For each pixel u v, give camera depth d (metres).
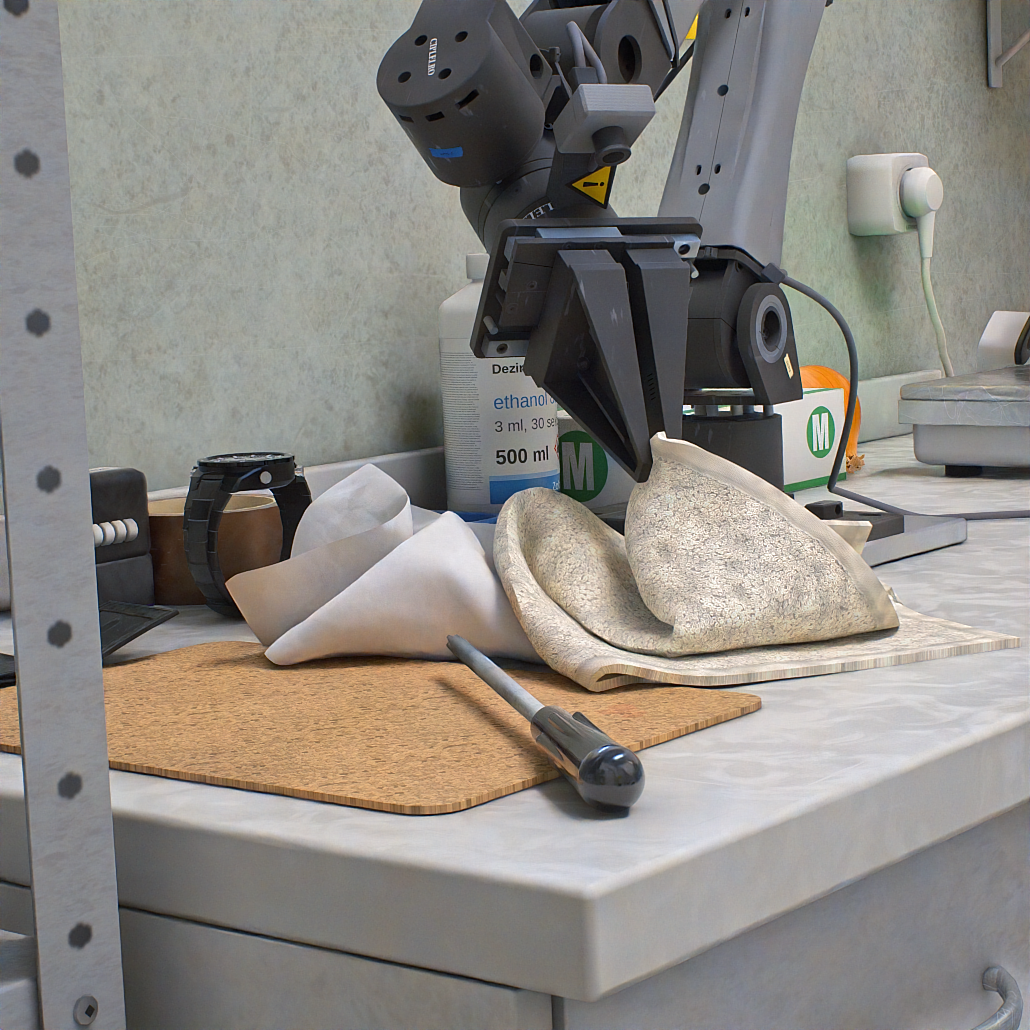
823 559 1.049
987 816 0.910
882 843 0.850
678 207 1.351
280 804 0.840
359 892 0.776
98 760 0.802
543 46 1.215
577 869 0.739
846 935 0.884
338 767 0.877
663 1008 0.795
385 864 0.768
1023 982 0.995
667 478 1.068
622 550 1.117
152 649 1.163
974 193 2.151
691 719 0.931
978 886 0.962
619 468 1.563
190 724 0.965
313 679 1.048
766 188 1.346
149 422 1.399
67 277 0.784
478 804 0.827
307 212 1.493
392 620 1.068
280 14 1.468
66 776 0.791
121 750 0.922
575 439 1.582
